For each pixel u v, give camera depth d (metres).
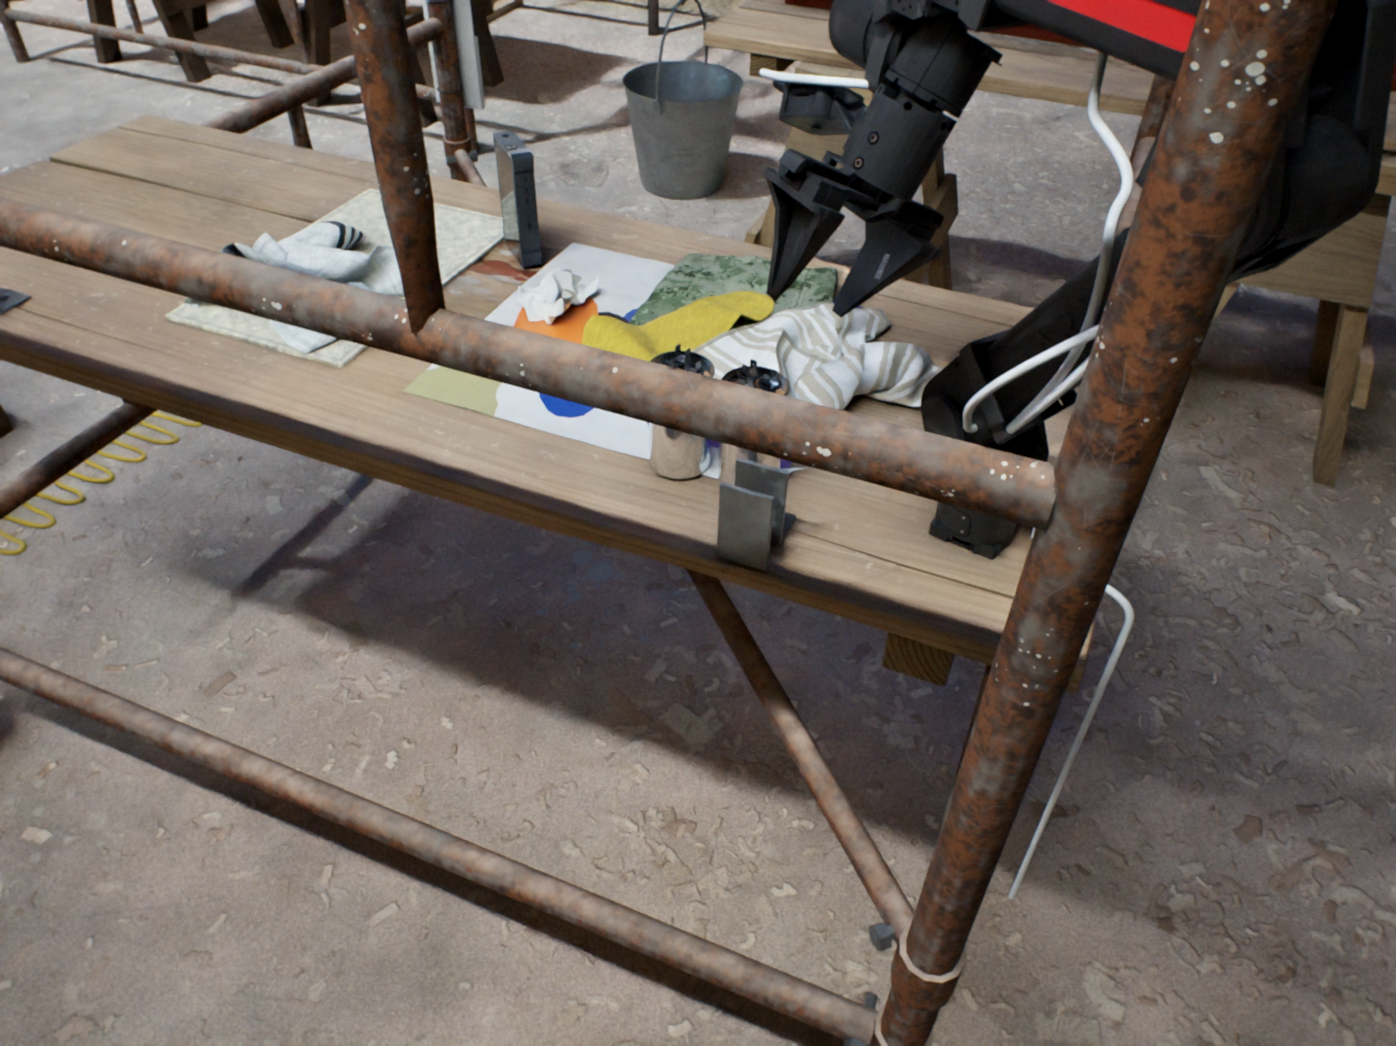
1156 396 0.439
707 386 0.549
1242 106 0.360
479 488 0.827
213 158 1.293
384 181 0.538
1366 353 1.742
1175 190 0.387
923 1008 0.818
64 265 1.080
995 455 0.510
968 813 0.657
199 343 0.975
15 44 3.341
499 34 3.735
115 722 1.145
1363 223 1.601
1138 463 0.464
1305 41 0.347
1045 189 2.849
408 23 2.926
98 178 1.240
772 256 0.719
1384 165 1.497
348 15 0.488
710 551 0.779
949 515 0.778
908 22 0.663
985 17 0.615
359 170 1.277
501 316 1.022
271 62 2.992
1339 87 0.508
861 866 0.877
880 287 0.764
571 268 1.098
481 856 1.025
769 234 2.026
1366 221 1.598
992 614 0.738
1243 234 0.399
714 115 2.578
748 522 0.740
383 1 0.481
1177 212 0.391
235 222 1.163
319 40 3.028
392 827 1.047
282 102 1.542
